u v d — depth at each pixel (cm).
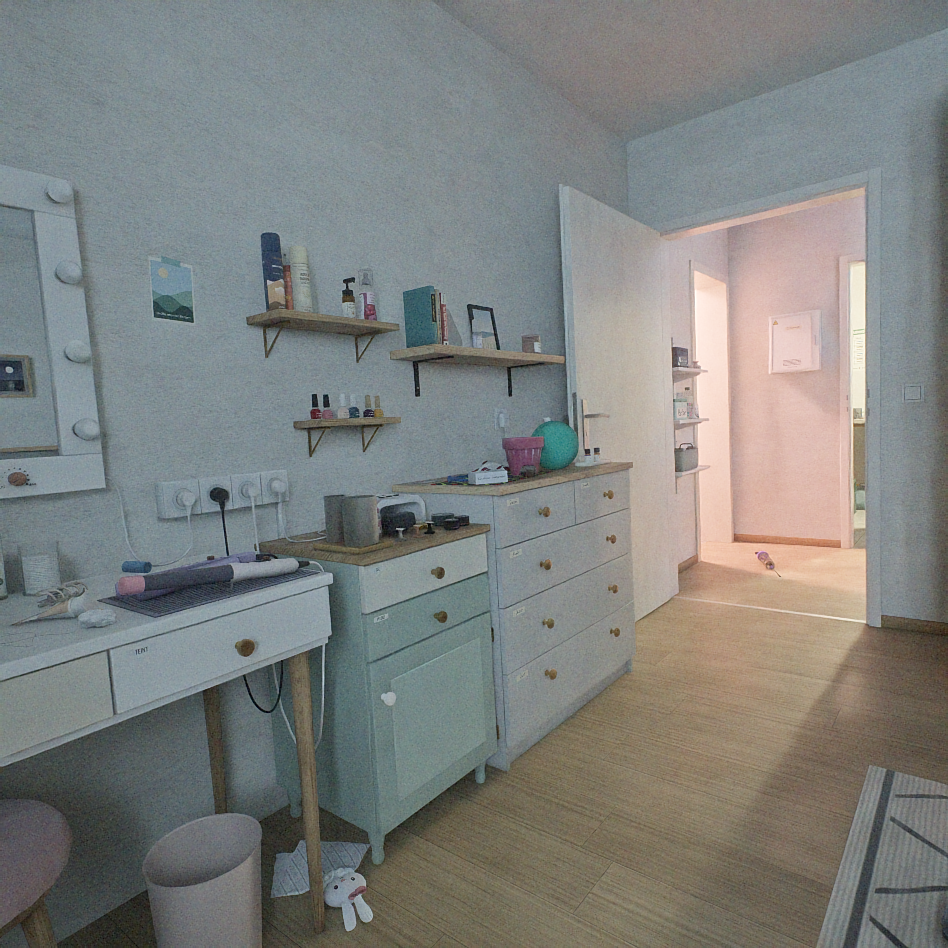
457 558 169.0
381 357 206.4
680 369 359.6
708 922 130.6
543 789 179.9
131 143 145.6
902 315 278.8
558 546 208.5
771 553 454.4
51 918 134.7
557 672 208.6
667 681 247.4
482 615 178.0
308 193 183.6
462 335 238.7
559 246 293.3
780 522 484.1
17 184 124.9
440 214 228.5
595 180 320.1
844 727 205.6
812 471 467.0
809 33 257.5
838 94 285.6
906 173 273.3
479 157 246.0
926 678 238.6
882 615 293.8
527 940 128.5
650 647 284.2
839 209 440.8
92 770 140.3
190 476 156.7
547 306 285.7
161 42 150.9
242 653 109.8
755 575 397.0
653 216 342.1
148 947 132.7
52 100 133.5
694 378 429.8
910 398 278.9
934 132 266.4
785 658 263.9
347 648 149.0
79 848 138.5
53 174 133.6
